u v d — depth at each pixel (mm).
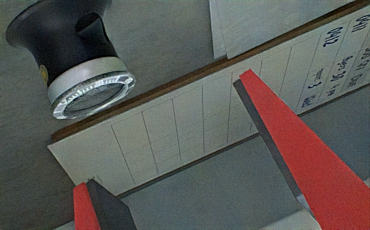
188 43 497
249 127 729
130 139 610
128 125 578
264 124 166
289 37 556
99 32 401
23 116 491
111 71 372
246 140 789
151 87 540
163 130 625
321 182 150
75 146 570
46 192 660
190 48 506
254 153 794
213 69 550
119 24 431
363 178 781
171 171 759
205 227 779
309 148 156
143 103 551
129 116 561
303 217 740
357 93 802
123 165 667
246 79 174
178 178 792
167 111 587
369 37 633
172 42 485
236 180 788
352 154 788
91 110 398
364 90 802
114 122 559
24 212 686
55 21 376
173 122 617
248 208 781
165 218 784
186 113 610
